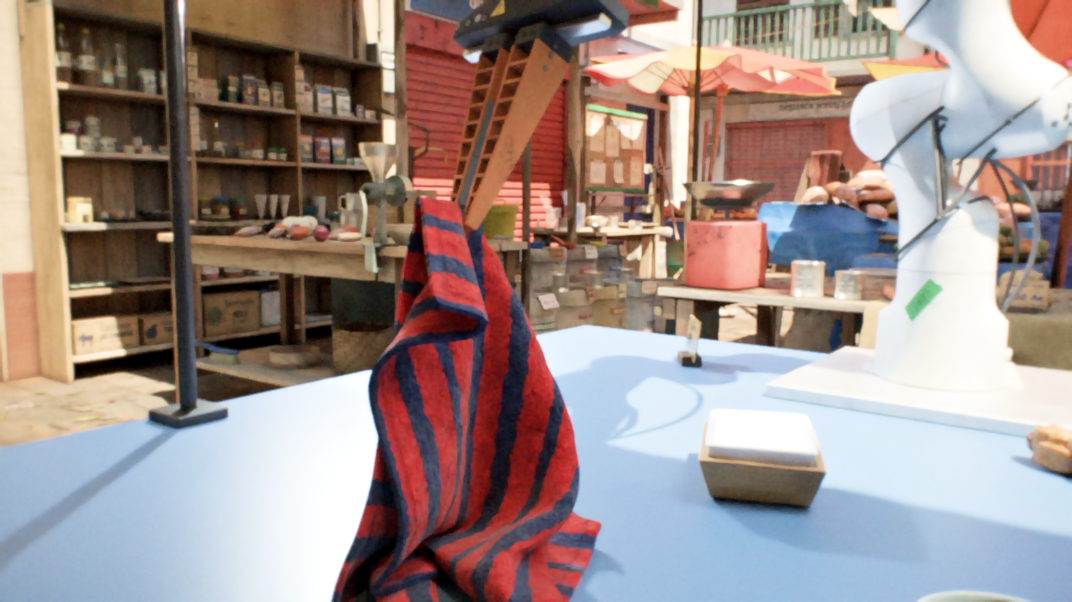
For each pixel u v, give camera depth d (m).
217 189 4.997
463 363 0.504
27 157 4.122
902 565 0.546
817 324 4.463
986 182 11.341
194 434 0.829
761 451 0.640
